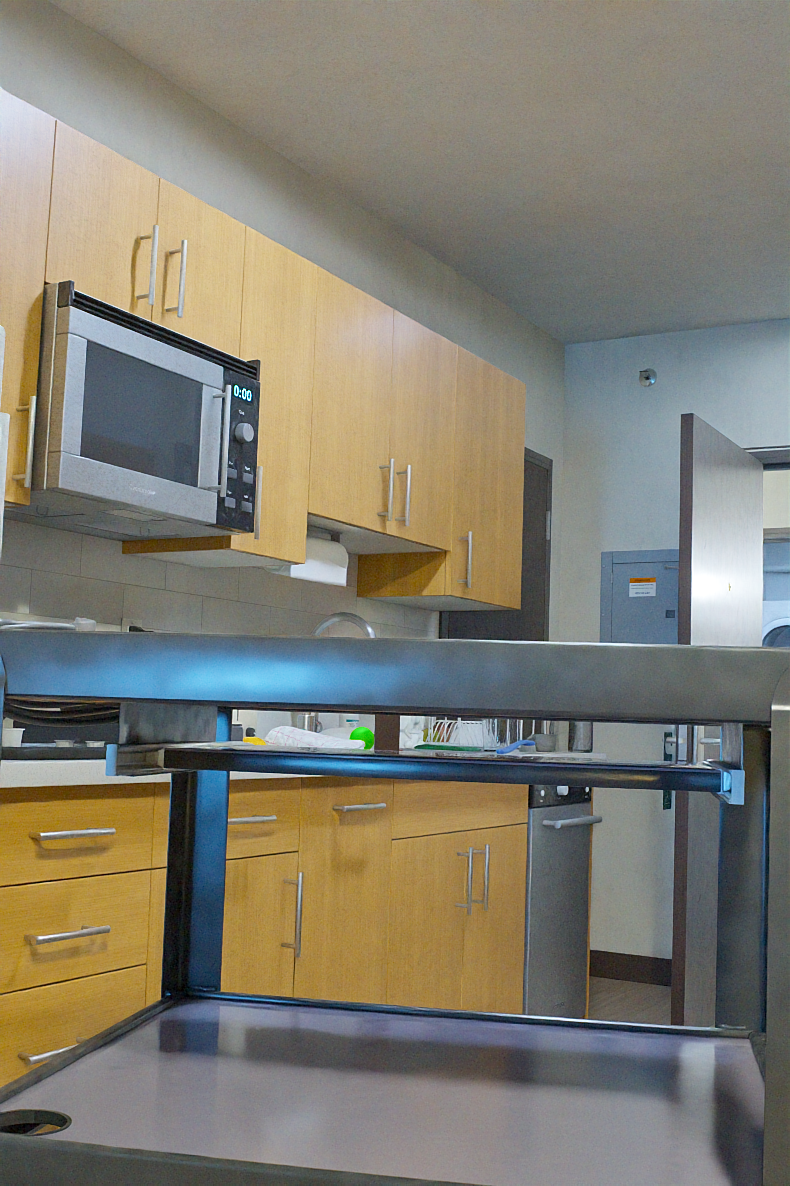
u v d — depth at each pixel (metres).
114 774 1.174
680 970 4.090
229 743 1.492
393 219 4.183
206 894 1.528
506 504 4.206
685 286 4.720
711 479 4.405
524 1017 1.434
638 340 5.345
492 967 3.456
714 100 3.298
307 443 3.220
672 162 3.678
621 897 5.158
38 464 2.422
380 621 4.143
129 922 2.237
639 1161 0.981
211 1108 1.079
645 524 5.256
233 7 2.936
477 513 4.024
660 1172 0.957
